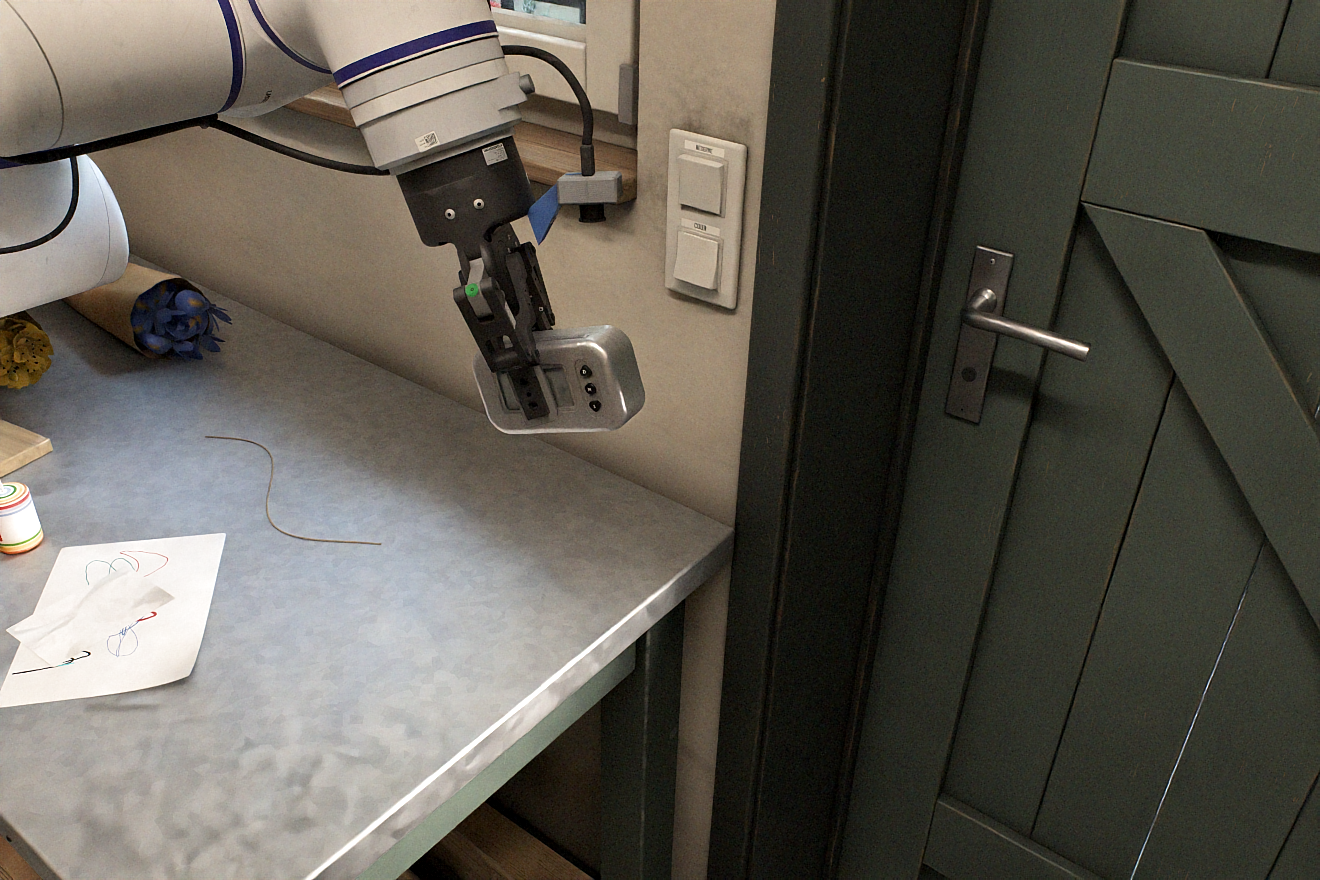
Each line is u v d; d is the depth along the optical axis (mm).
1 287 1082
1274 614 1091
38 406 1253
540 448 1207
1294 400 979
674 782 1274
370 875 876
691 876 1436
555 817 1594
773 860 1403
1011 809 1410
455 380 1311
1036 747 1344
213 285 1574
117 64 593
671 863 1355
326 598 981
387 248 1287
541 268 1140
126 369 1334
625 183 1001
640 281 1062
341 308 1397
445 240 648
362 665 910
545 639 943
